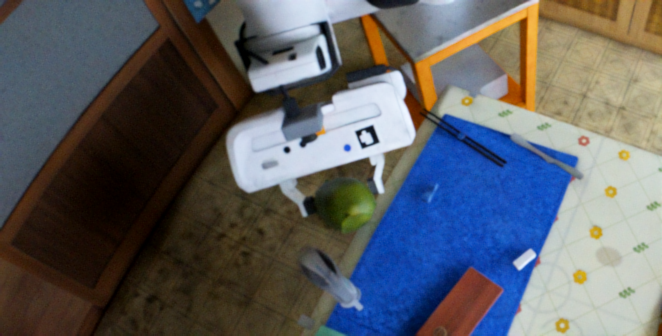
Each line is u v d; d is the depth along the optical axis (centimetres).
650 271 91.9
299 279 146.9
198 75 145.6
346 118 48.5
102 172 118.0
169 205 149.2
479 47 160.4
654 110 199.8
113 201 125.0
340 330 77.7
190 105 147.4
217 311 137.0
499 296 85.1
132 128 125.4
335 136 48.4
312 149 47.7
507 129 101.7
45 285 125.8
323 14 44.7
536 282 87.7
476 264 87.1
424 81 121.0
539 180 96.8
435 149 96.5
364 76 49.0
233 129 43.1
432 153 96.0
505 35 207.4
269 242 150.5
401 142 51.5
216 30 144.8
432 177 93.6
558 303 86.5
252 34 40.9
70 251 111.6
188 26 132.2
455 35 117.9
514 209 93.2
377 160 51.6
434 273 85.1
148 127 131.8
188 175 155.4
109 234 126.1
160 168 141.9
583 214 95.3
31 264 97.1
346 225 47.6
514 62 200.9
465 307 82.2
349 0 47.6
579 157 101.1
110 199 123.6
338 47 192.2
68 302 125.7
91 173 113.9
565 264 90.1
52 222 103.2
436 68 153.8
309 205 50.0
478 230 90.1
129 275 135.3
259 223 152.8
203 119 155.8
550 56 205.2
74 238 112.3
